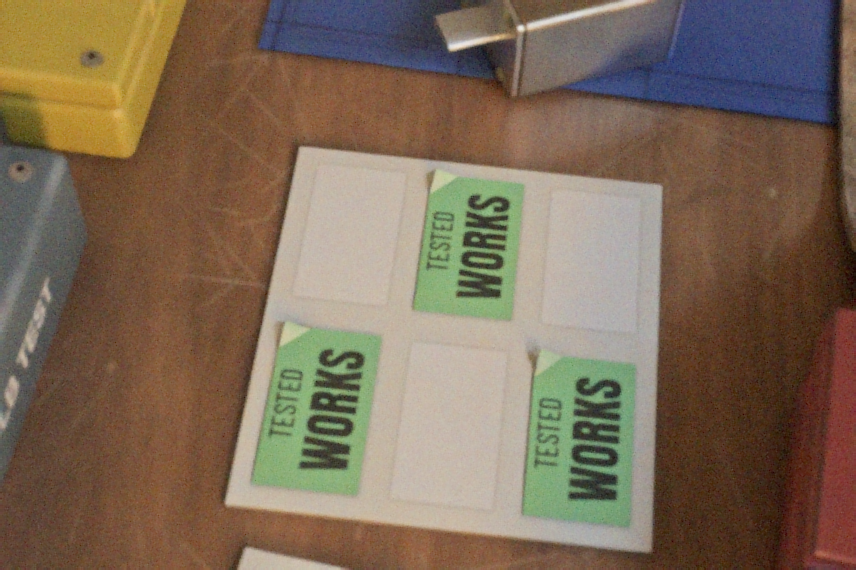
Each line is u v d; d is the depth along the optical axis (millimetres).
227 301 377
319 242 386
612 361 368
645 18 407
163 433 355
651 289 381
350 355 366
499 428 356
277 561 335
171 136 407
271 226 391
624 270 384
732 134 415
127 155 399
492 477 349
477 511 344
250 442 352
